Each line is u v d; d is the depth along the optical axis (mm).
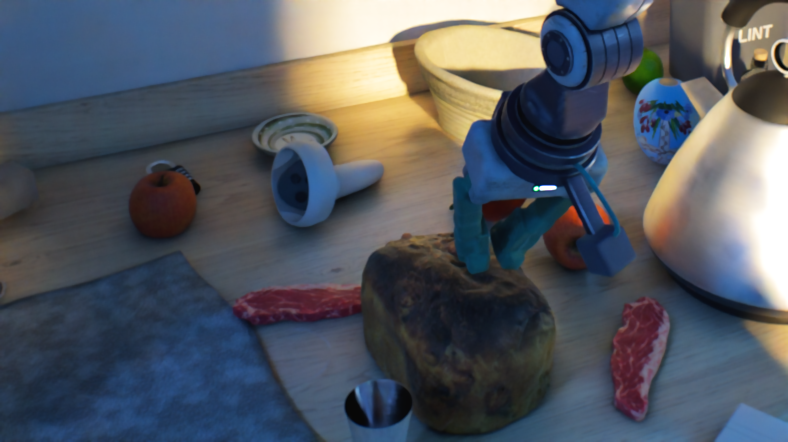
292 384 827
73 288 934
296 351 864
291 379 833
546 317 783
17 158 1126
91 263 978
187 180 1023
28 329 882
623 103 1290
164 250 998
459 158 1163
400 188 1103
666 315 893
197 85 1187
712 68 1276
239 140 1201
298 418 786
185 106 1189
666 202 943
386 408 723
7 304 913
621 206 1071
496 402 766
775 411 800
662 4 1439
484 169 651
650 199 992
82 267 972
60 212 1060
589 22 577
